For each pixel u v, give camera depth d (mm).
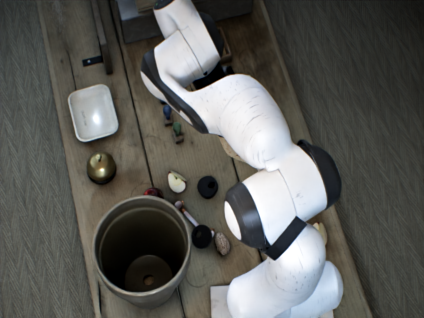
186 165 2130
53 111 3324
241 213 1260
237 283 1557
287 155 1283
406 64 3385
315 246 1309
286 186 1264
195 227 2010
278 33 3470
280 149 1271
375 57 3404
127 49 2298
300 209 1275
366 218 3082
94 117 2194
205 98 1360
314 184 1273
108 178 2102
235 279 1573
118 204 1842
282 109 2199
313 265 1310
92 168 2077
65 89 2243
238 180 2120
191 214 2068
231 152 1798
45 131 3283
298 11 3519
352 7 3522
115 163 2137
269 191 1262
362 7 3520
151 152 2150
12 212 3127
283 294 1414
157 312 1956
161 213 1880
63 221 3106
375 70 3376
